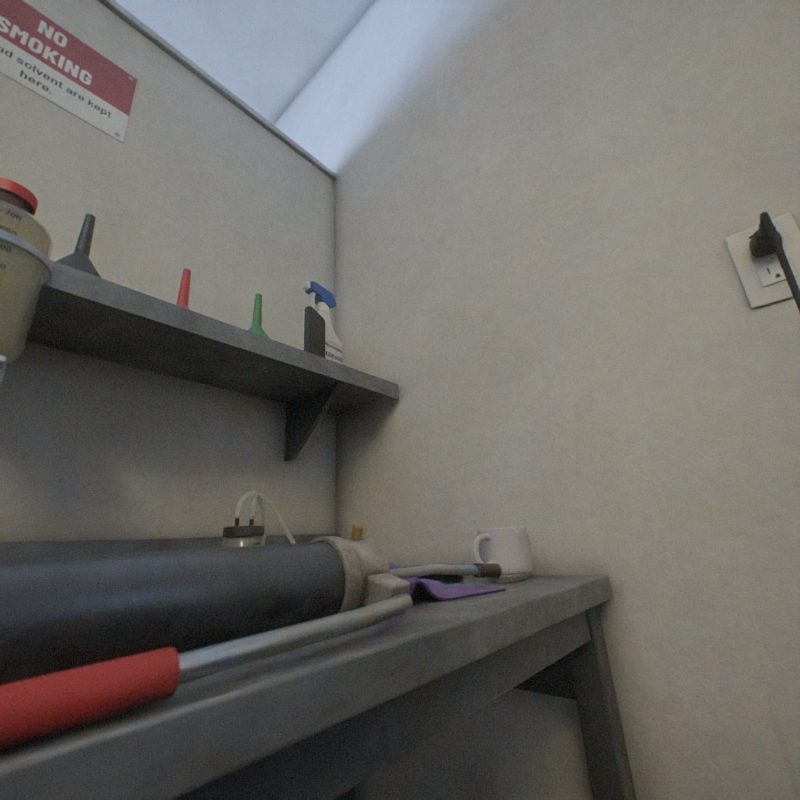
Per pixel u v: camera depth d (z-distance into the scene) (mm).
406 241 1039
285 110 1763
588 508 621
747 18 617
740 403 526
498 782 624
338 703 218
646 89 699
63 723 143
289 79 1648
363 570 322
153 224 841
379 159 1200
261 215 1068
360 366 1057
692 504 537
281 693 197
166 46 969
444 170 1000
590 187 731
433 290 938
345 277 1189
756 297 534
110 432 689
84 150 777
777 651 459
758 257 538
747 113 590
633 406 609
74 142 767
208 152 994
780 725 445
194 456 781
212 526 772
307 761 222
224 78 1631
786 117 558
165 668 169
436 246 962
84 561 211
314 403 891
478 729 661
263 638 208
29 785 131
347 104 1402
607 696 518
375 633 286
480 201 900
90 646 193
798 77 558
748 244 550
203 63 1577
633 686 538
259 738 184
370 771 249
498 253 836
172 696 181
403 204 1079
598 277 686
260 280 1010
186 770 162
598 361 657
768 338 521
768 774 444
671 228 626
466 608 368
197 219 922
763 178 561
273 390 882
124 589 209
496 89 939
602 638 554
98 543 625
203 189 955
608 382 640
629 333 635
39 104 739
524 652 411
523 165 841
